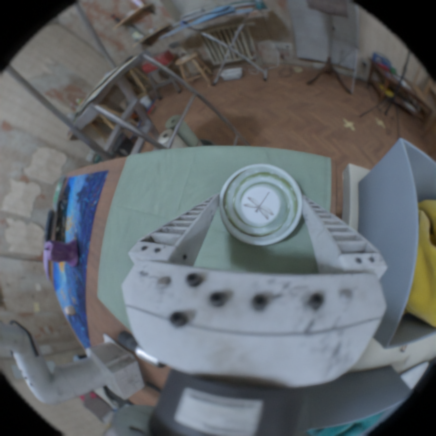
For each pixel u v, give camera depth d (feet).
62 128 3.408
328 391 0.202
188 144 2.441
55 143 3.387
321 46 1.723
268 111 3.339
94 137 5.173
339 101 2.529
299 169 0.557
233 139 3.555
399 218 0.182
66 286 1.317
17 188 2.160
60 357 2.906
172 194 0.772
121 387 0.456
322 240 0.293
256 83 3.686
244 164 0.652
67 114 3.067
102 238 0.986
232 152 0.679
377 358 0.203
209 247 0.646
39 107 1.772
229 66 4.374
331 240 0.248
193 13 1.579
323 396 0.186
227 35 2.542
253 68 3.914
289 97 3.165
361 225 0.396
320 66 2.710
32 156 2.503
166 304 0.165
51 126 2.839
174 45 2.625
